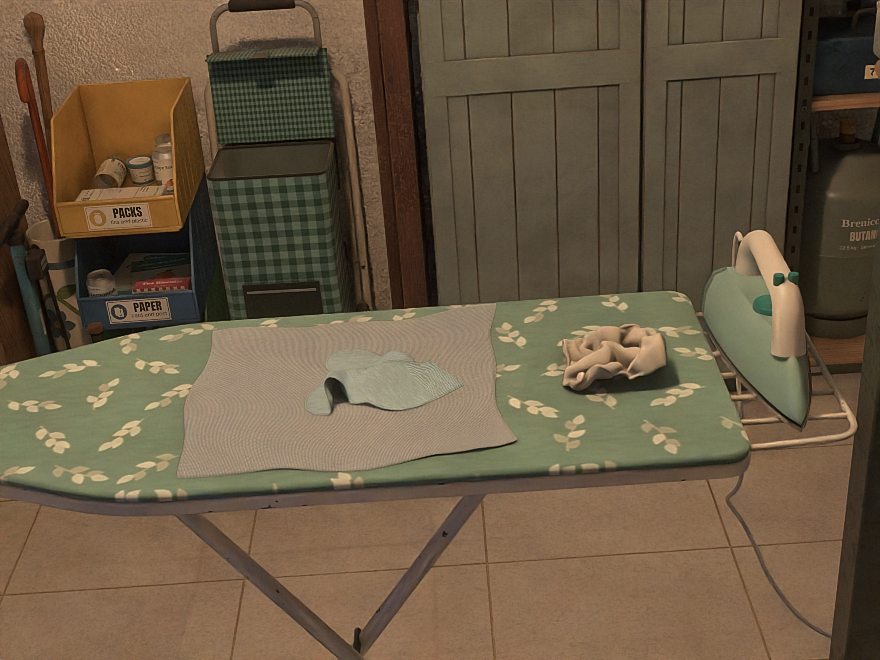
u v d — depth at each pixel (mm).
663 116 2702
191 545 2711
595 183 2780
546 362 1533
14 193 3241
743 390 3100
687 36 2624
